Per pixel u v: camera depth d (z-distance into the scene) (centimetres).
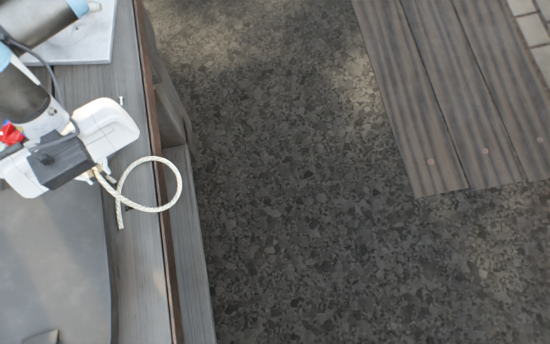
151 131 86.4
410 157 165.6
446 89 175.0
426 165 164.3
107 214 81.0
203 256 136.5
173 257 82.6
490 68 177.6
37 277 74.5
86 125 61.2
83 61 91.2
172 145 147.8
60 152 54.0
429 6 188.9
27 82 52.5
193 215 140.1
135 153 85.1
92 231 76.1
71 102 89.3
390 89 175.8
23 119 54.4
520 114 170.3
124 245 78.9
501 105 171.8
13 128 86.9
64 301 73.7
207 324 128.7
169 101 130.9
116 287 72.2
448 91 174.7
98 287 74.2
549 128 167.9
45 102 55.4
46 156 52.1
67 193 77.4
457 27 184.8
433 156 165.5
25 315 73.3
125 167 84.1
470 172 162.9
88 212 76.7
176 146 148.6
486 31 183.6
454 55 180.3
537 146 165.6
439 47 181.8
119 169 84.0
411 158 165.5
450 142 167.2
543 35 182.0
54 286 74.2
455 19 186.2
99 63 92.0
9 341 72.5
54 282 74.3
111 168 84.1
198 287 132.3
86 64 92.4
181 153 147.7
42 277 74.5
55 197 77.2
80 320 73.2
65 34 89.5
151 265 77.5
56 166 53.5
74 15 58.9
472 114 170.9
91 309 73.5
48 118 56.2
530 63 177.7
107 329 72.9
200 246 136.6
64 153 54.0
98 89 90.2
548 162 163.3
